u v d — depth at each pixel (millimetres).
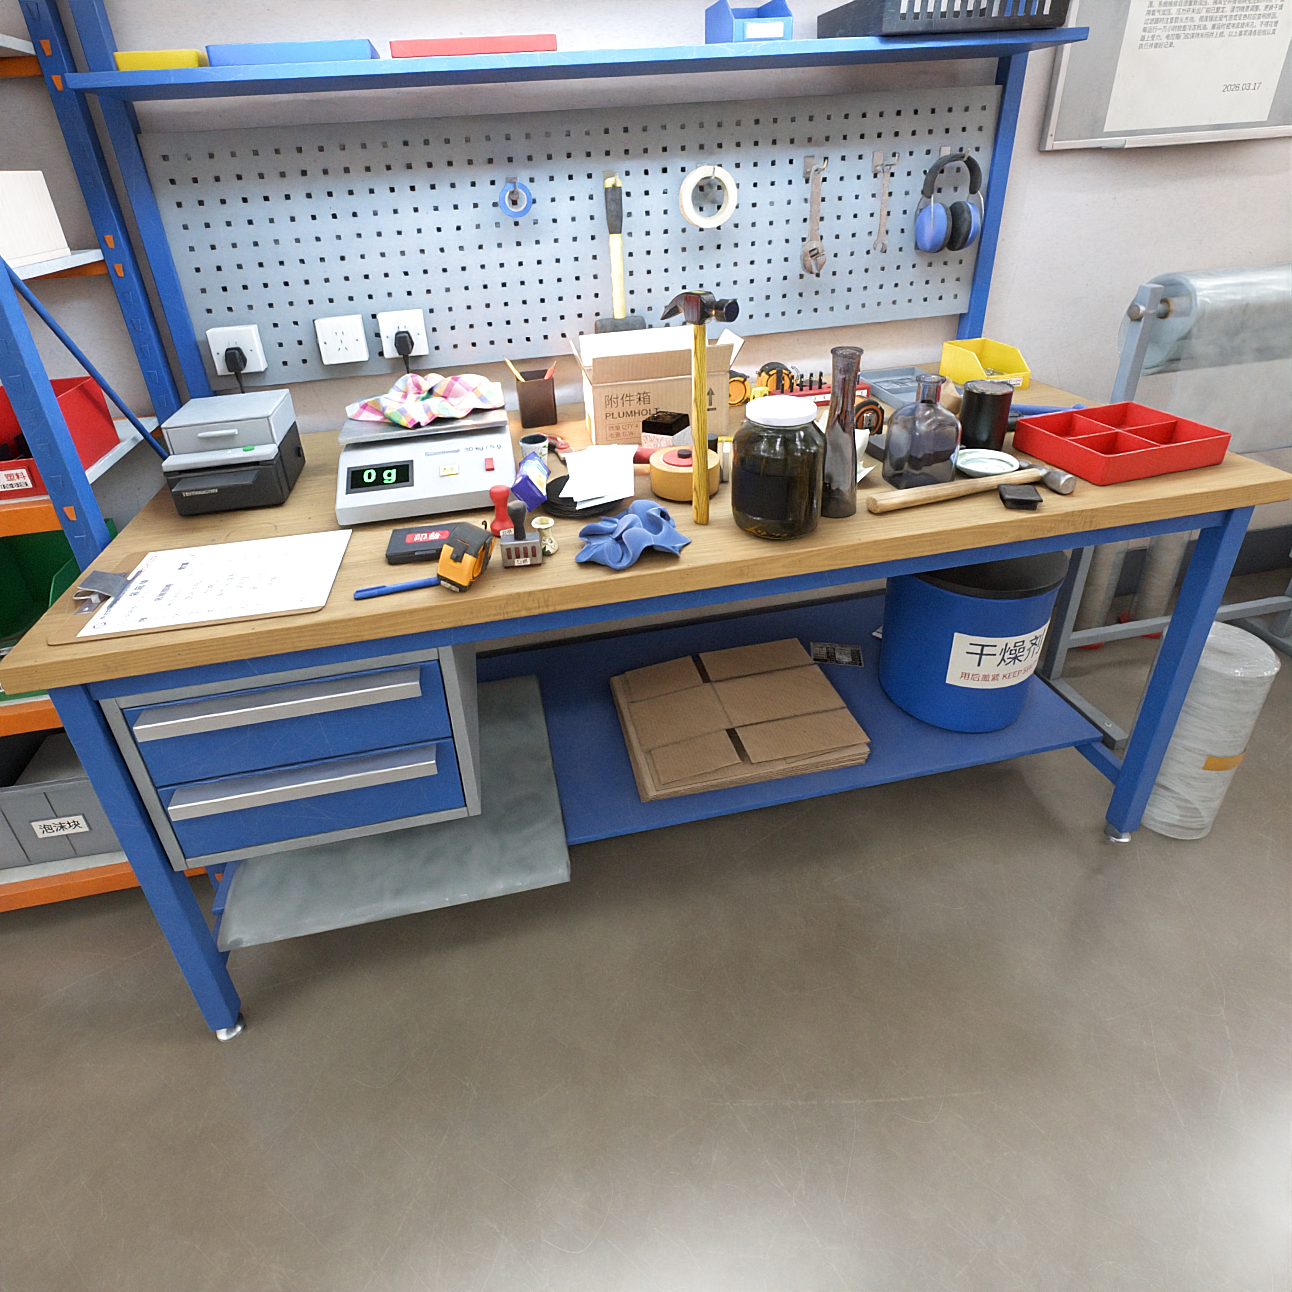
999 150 1505
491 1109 1086
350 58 1096
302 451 1337
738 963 1258
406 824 1085
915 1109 1054
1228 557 1149
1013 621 1356
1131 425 1265
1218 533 1139
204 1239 972
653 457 1150
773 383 1540
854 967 1240
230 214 1314
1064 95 1521
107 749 930
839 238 1532
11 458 1190
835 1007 1185
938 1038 1135
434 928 1350
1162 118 1579
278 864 1306
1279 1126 1011
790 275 1546
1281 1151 987
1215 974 1195
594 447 1221
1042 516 1015
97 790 953
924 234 1500
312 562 1008
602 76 1322
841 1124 1043
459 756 1050
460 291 1439
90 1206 1011
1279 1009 1143
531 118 1337
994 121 1489
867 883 1379
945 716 1486
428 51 1101
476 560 906
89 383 1222
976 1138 1019
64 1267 955
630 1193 988
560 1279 916
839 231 1526
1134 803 1374
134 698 918
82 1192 1025
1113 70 1518
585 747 1520
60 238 1183
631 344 1418
